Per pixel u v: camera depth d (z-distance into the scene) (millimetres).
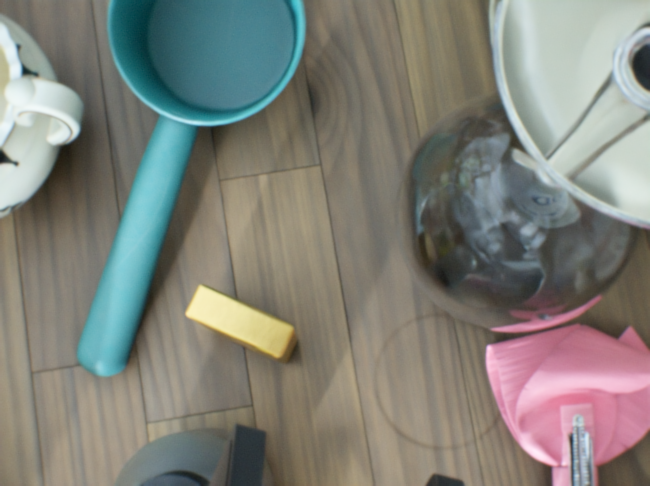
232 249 405
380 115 415
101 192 408
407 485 389
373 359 398
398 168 412
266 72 411
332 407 394
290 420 393
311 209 408
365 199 409
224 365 396
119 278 374
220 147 412
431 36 422
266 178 410
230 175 410
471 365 398
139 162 410
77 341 397
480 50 421
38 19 421
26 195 374
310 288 402
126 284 374
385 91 417
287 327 343
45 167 372
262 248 405
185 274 402
